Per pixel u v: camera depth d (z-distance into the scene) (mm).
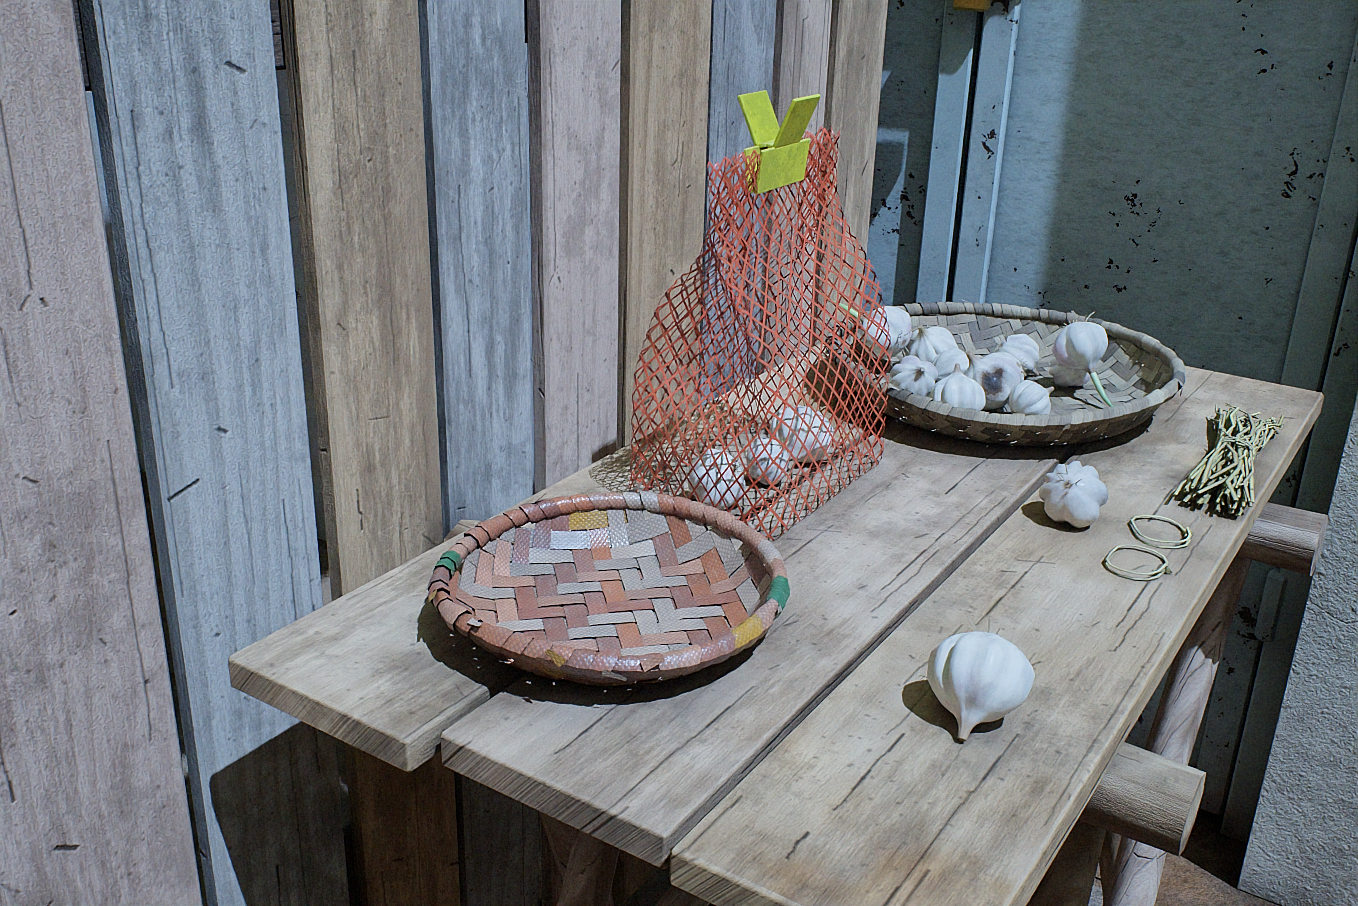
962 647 703
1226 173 1419
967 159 1563
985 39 1505
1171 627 826
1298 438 1138
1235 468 1005
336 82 816
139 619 787
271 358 824
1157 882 1178
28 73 652
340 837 990
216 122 750
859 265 1530
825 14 1319
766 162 894
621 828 647
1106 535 944
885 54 1588
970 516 970
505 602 827
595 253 1087
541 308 1052
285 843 941
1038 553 915
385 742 705
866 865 614
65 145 677
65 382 709
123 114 700
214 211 763
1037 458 1075
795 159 931
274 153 789
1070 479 938
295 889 961
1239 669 1572
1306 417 1178
